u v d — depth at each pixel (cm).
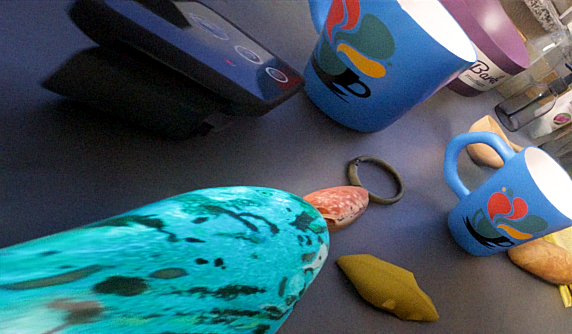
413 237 27.2
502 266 35.9
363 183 25.7
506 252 37.9
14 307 9.6
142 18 15.6
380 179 27.3
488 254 31.5
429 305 24.4
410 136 33.4
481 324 29.1
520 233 27.8
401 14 19.4
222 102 16.3
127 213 11.6
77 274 10.0
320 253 14.1
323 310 19.1
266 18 26.4
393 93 23.6
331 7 21.7
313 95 24.5
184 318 10.4
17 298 9.7
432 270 27.2
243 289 11.2
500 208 26.8
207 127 18.9
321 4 26.9
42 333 9.5
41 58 17.5
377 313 21.7
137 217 11.2
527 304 36.5
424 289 25.7
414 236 27.4
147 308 10.1
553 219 25.8
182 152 17.9
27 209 14.9
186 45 15.9
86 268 10.1
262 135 21.2
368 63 21.7
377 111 25.0
